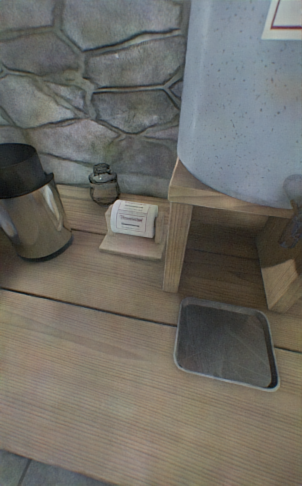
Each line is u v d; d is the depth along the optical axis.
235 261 0.489
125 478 0.245
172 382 0.314
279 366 0.333
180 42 0.420
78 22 0.431
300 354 0.348
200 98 0.208
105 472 0.248
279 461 0.259
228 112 0.189
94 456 0.257
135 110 0.520
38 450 0.260
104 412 0.287
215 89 0.190
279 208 0.248
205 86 0.198
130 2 0.398
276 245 0.413
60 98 0.536
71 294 0.416
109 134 0.573
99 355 0.338
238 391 0.308
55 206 0.423
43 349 0.342
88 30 0.436
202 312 0.393
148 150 0.582
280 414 0.291
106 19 0.420
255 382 0.314
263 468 0.254
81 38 0.447
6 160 0.409
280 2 0.136
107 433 0.272
